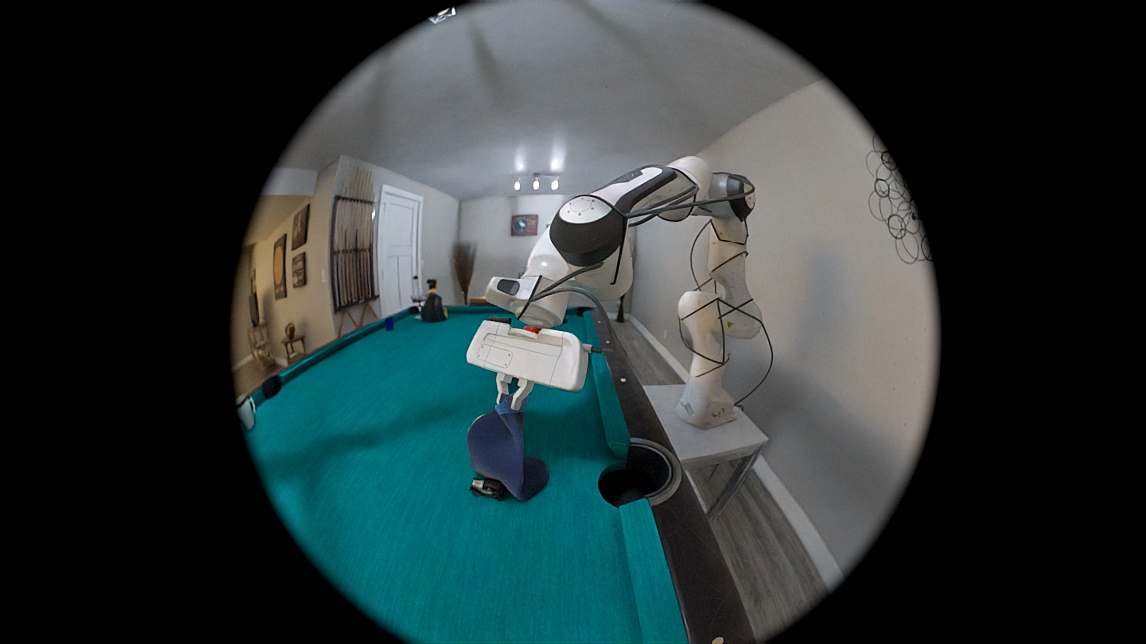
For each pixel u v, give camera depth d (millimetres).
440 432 400
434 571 139
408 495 239
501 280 317
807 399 780
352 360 617
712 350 594
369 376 542
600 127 1476
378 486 228
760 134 815
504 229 3947
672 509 241
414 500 235
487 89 826
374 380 528
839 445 510
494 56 513
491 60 543
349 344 755
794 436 819
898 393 243
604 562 198
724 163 1311
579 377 303
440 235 3222
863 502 240
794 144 592
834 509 386
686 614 94
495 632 83
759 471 1005
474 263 4106
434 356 745
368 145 914
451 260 3763
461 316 1312
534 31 365
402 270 2390
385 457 293
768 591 305
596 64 673
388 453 304
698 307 590
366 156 1065
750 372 1279
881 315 360
